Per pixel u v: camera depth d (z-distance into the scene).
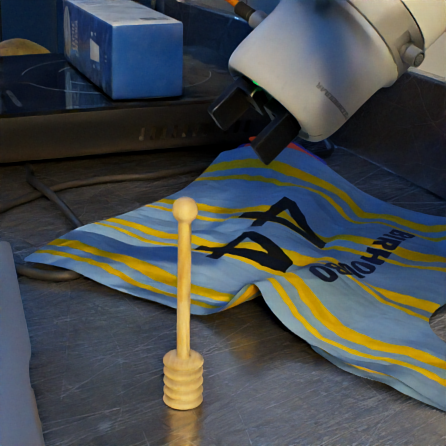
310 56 0.445
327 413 0.456
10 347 0.458
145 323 0.546
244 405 0.462
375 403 0.466
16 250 0.649
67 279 0.599
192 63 1.004
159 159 0.869
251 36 0.470
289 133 0.464
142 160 0.865
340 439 0.434
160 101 0.826
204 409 0.458
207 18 1.174
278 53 0.451
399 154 0.825
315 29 0.449
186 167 0.827
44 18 2.289
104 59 0.829
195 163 0.859
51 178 0.808
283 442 0.431
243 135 0.879
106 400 0.463
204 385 0.480
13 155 0.803
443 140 0.763
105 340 0.525
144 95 0.826
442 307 0.575
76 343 0.520
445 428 0.444
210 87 0.887
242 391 0.475
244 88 0.470
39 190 0.746
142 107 0.818
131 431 0.437
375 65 0.447
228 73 0.955
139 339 0.527
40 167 0.839
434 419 0.452
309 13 0.454
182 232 0.428
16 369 0.443
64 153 0.821
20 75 0.930
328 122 0.449
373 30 0.438
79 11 0.910
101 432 0.436
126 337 0.529
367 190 0.794
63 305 0.567
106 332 0.534
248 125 0.872
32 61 1.005
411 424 0.447
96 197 0.762
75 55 0.949
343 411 0.458
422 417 0.453
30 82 0.897
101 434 0.434
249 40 0.468
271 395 0.472
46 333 0.531
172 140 0.853
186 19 1.238
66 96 0.840
